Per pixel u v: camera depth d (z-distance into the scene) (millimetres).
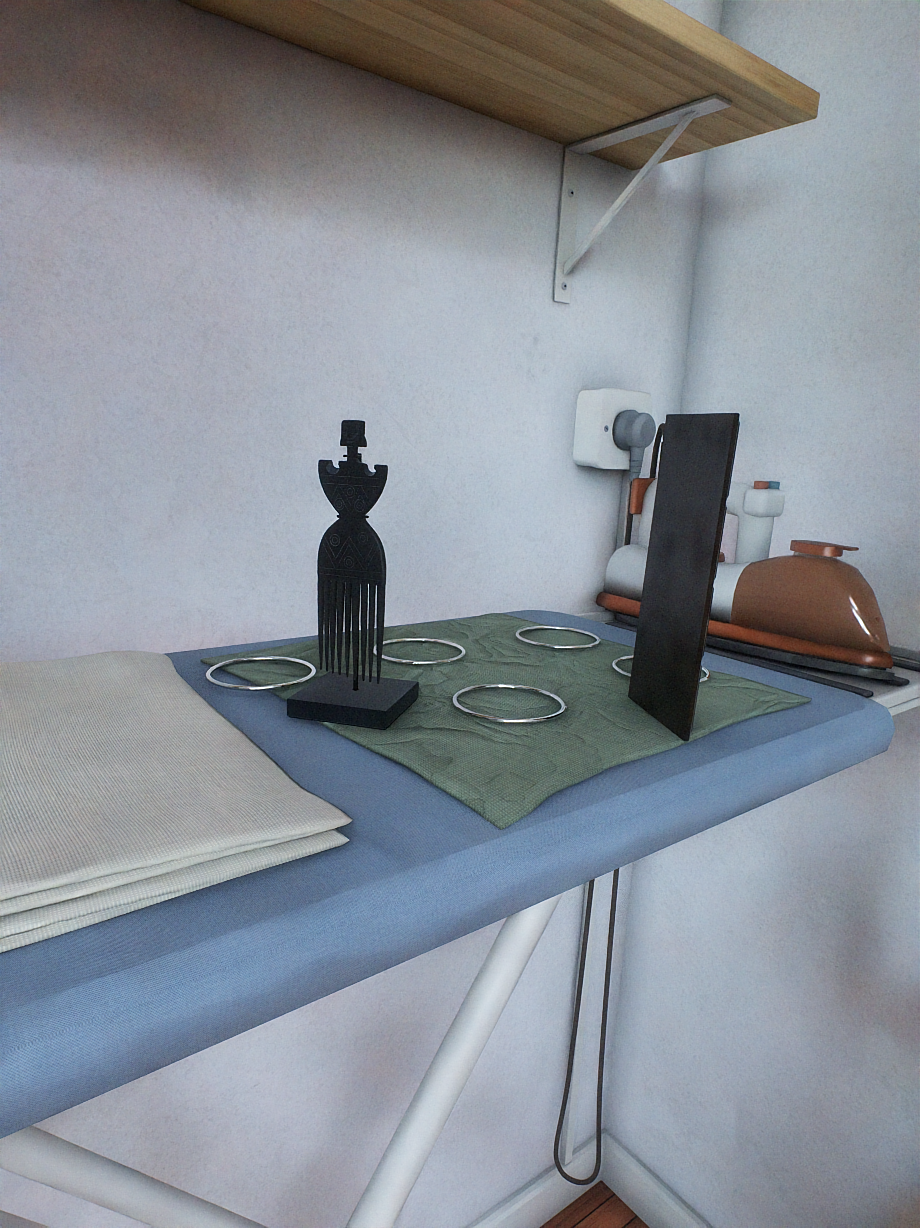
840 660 632
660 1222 1071
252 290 609
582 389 843
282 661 535
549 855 319
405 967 849
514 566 833
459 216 709
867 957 829
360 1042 830
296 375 644
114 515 580
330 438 674
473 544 793
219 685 471
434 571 769
